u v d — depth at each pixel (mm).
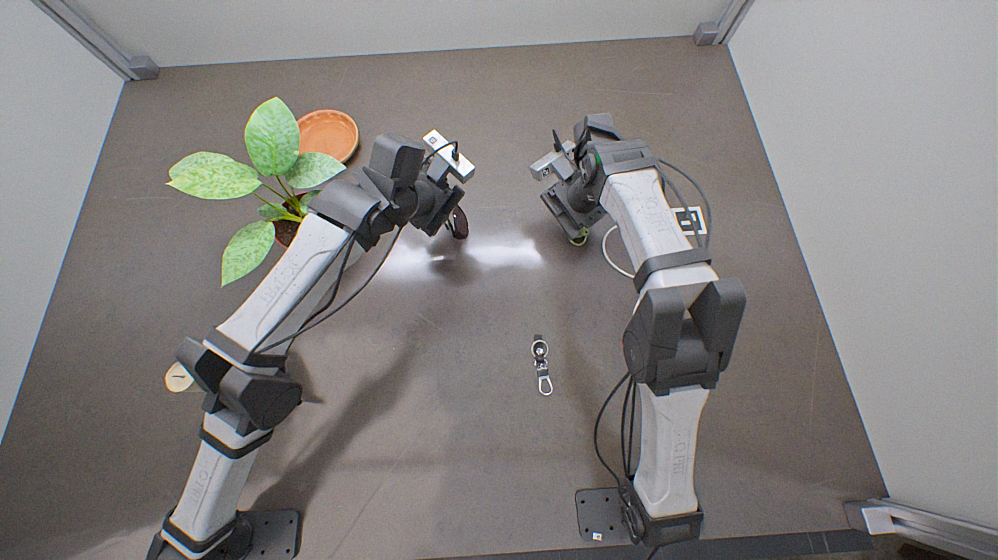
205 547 461
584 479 619
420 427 649
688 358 381
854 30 612
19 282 690
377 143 465
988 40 452
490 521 602
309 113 878
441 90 895
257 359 382
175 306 728
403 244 764
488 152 835
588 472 623
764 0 800
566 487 616
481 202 793
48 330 715
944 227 508
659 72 903
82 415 664
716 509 603
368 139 851
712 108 866
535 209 786
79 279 749
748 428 641
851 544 587
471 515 605
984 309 472
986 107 458
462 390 668
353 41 899
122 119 880
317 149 832
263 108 571
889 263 581
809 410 649
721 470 621
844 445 630
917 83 528
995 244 457
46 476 632
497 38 916
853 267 640
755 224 767
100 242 775
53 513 614
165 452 642
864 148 608
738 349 685
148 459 639
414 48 927
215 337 384
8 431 657
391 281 738
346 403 664
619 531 586
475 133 852
